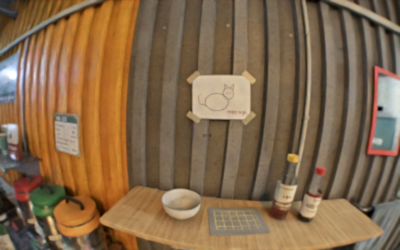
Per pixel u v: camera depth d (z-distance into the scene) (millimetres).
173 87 527
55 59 596
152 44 536
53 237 446
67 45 571
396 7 293
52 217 452
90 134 609
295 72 474
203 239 344
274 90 479
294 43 459
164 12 510
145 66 534
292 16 441
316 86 469
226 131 541
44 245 420
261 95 508
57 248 454
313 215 371
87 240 428
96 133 611
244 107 501
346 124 447
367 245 387
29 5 588
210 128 551
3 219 564
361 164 452
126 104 585
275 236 342
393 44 338
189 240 338
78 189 706
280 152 525
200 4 486
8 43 672
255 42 483
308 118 455
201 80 508
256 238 342
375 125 406
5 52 710
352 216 355
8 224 564
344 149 460
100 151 638
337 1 353
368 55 381
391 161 432
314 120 489
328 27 402
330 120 458
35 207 418
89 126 604
